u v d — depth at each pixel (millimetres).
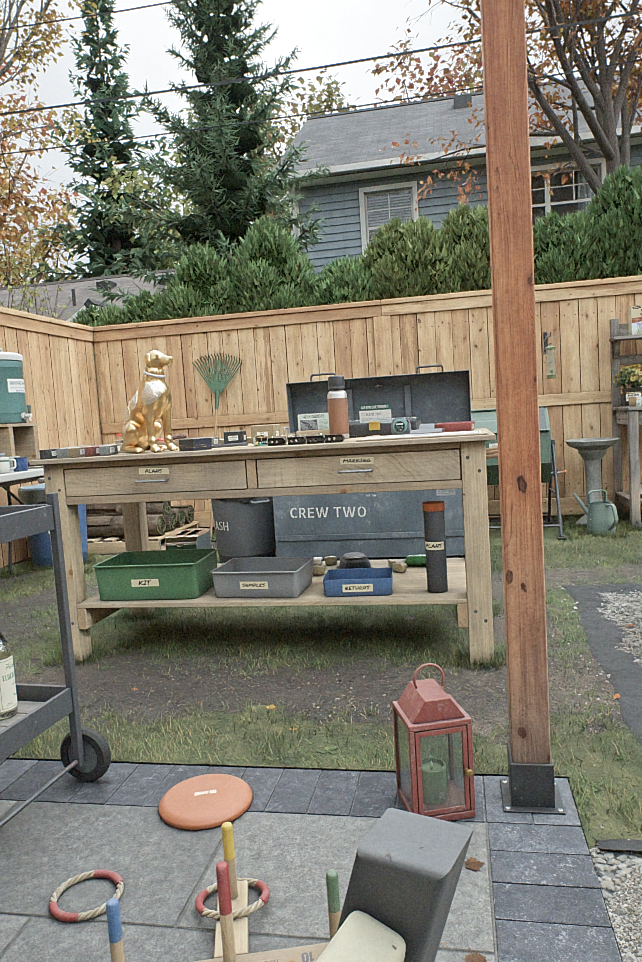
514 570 1613
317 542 4288
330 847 1559
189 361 6128
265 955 1227
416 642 2885
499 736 2026
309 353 5925
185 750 2060
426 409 4792
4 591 4262
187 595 2843
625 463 5549
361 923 148
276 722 2210
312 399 4922
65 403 5791
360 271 6894
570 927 1277
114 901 1168
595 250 6436
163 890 1450
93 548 5483
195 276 7193
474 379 5697
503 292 1554
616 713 2131
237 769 1935
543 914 1314
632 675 2399
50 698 1884
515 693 1642
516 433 1580
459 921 1310
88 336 6171
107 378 6287
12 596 4173
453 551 4140
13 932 1356
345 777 1855
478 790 1752
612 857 1471
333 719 2210
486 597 2577
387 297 6508
